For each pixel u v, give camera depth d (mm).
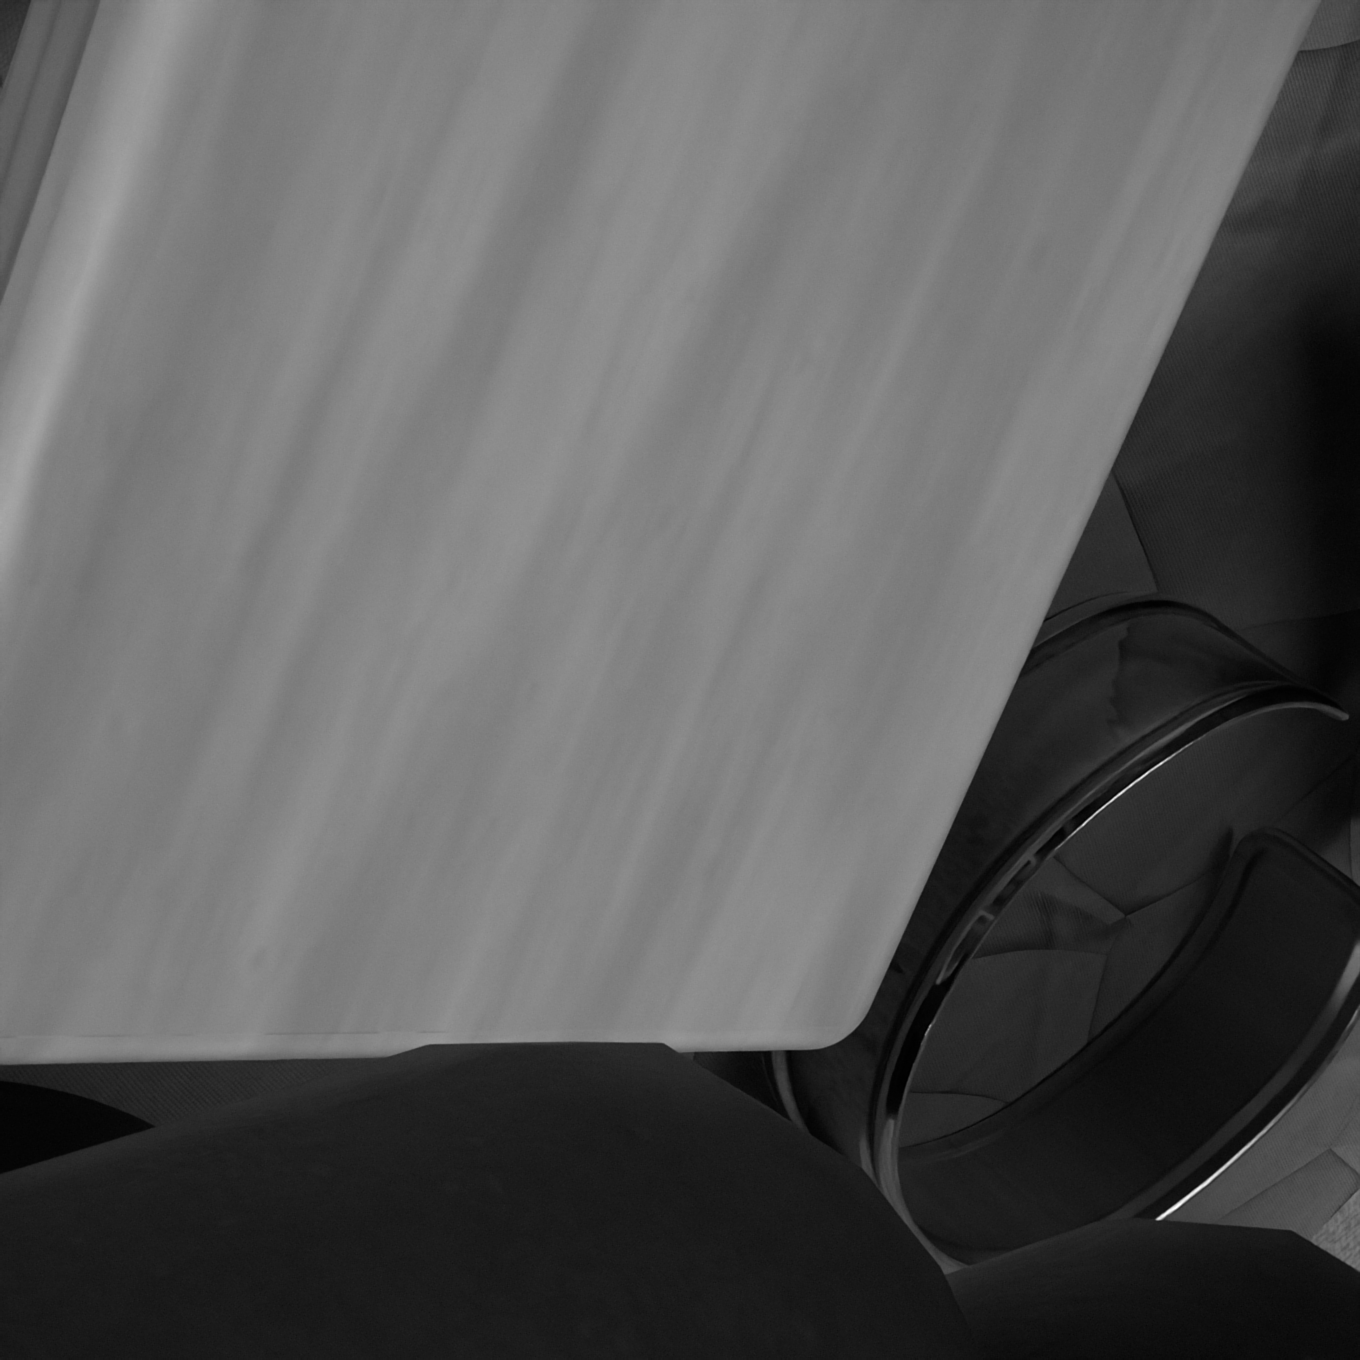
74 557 134
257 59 127
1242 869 315
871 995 180
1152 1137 308
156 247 129
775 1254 63
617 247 143
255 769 145
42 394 130
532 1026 164
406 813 152
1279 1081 308
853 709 167
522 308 141
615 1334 60
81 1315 58
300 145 131
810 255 150
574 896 162
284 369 135
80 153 127
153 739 141
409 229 136
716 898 168
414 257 137
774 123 145
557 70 136
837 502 159
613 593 153
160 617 138
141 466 133
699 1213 63
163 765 142
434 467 143
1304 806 321
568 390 145
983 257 157
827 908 174
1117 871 307
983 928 264
